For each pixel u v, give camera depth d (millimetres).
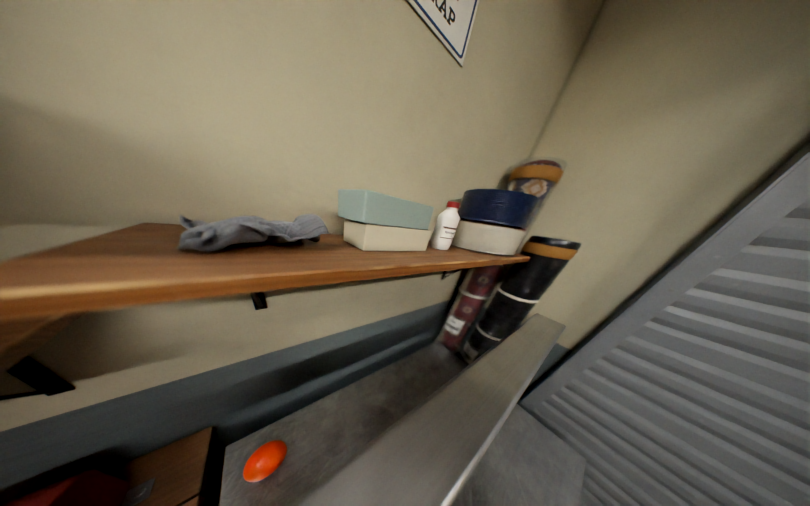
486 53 405
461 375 290
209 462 445
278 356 514
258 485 410
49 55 167
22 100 170
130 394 349
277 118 272
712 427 481
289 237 220
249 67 234
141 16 181
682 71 456
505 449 556
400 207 287
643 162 523
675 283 467
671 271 469
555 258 594
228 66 225
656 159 506
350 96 307
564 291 716
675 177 488
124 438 386
